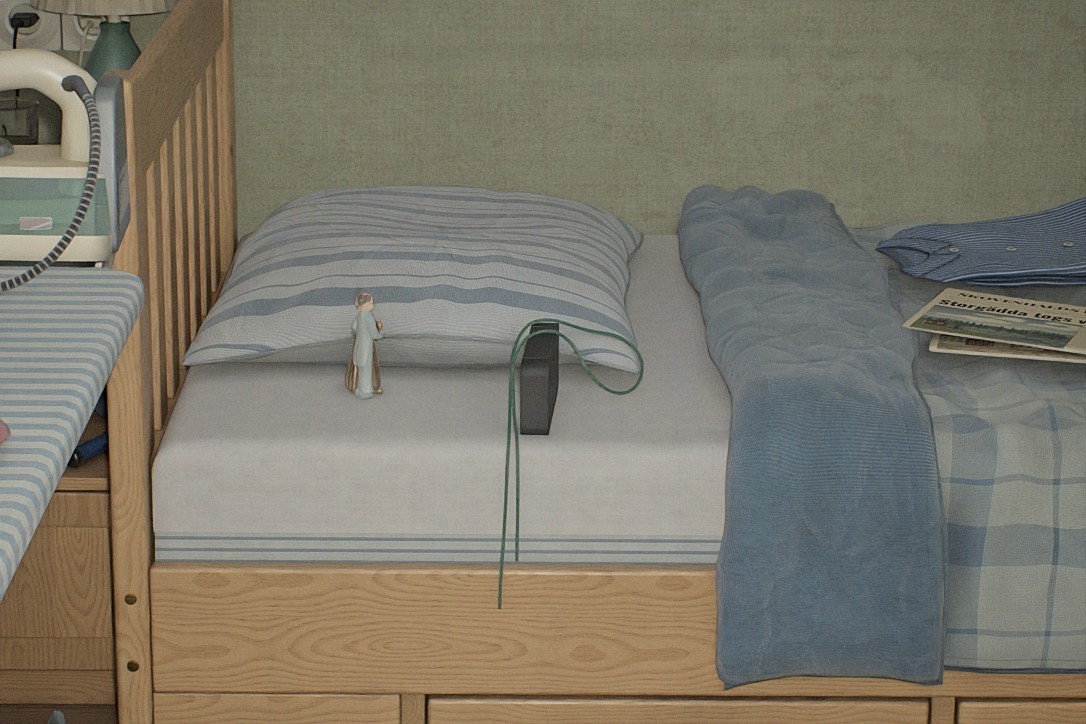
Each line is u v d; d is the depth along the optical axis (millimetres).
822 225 3358
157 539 2733
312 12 3522
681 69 3547
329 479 2717
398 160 3577
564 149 3575
